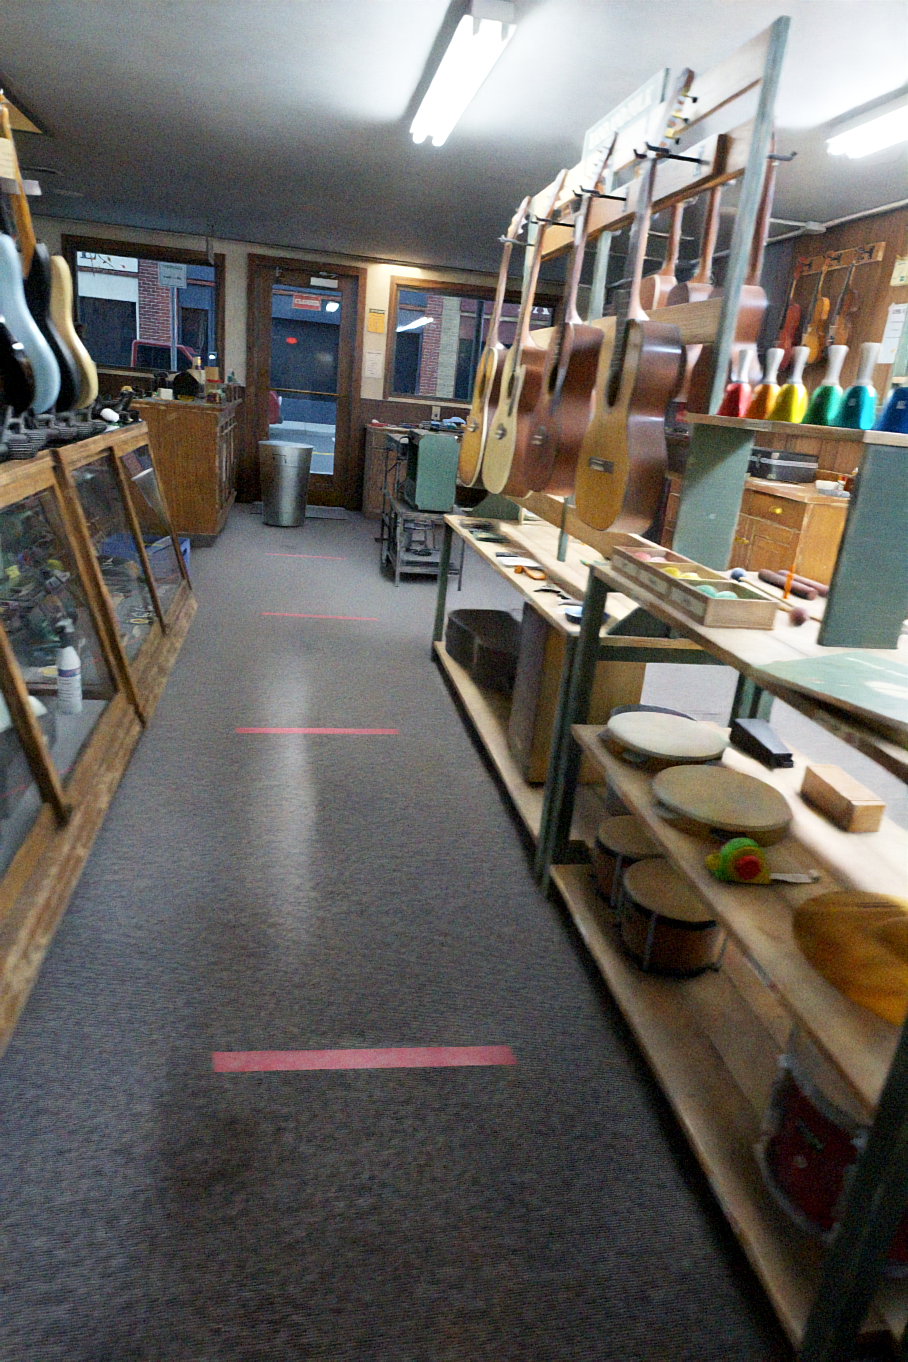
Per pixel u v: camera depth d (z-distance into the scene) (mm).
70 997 1659
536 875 2217
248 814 2406
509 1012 1736
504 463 2866
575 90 2982
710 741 1835
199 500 5752
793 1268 1161
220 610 4390
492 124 3449
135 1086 1471
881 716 987
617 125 2492
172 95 3492
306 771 2702
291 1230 1250
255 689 3352
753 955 1200
